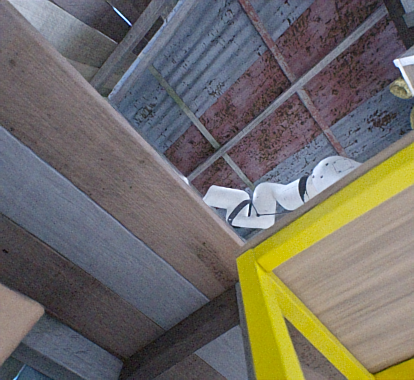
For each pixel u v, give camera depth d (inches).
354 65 64.10
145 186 16.38
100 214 17.31
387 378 14.46
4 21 12.87
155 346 21.47
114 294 20.42
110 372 22.13
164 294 20.35
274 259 10.67
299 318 12.07
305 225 10.13
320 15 60.18
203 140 76.85
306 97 67.18
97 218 17.45
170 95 70.04
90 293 20.35
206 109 72.77
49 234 18.04
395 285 12.40
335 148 72.76
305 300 12.97
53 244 18.40
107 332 22.20
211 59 66.83
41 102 14.36
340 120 70.66
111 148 15.35
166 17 59.00
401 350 14.25
